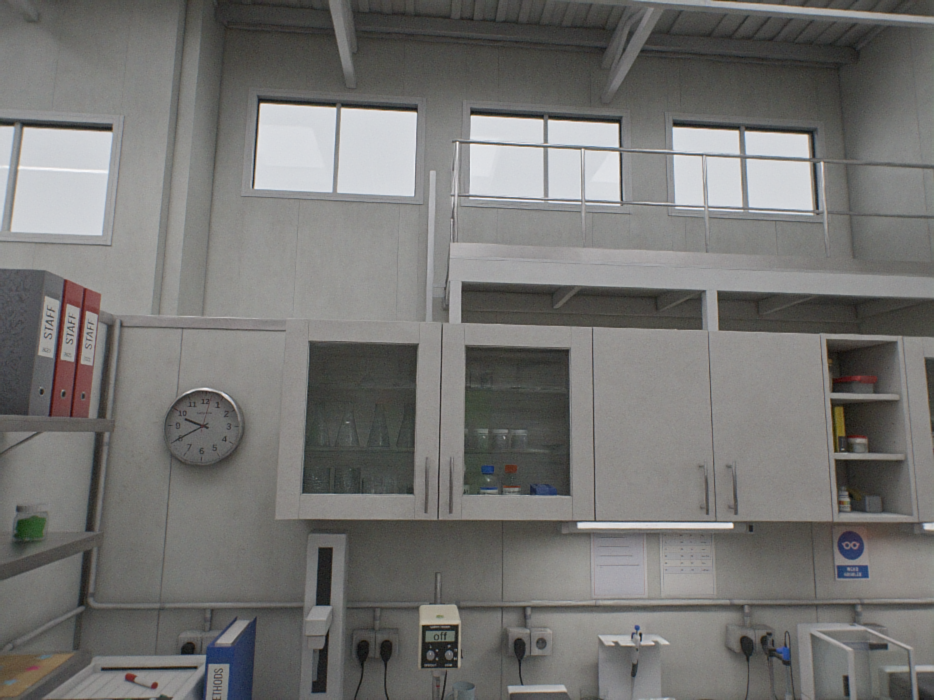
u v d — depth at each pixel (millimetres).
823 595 2191
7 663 1435
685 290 5387
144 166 5547
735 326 6648
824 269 5473
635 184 6789
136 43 5708
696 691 2106
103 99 5605
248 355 2143
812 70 7185
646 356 1929
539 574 2118
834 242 6891
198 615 2009
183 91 5846
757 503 1891
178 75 5818
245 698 1846
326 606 1778
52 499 1804
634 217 6732
